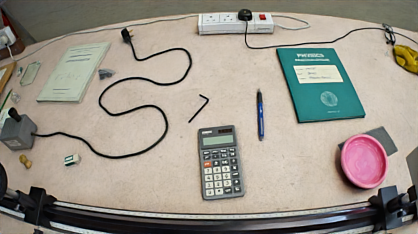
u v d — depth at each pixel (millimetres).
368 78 596
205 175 483
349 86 569
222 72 640
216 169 486
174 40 733
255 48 679
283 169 484
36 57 807
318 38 697
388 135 493
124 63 699
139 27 798
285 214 381
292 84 585
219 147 512
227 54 677
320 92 566
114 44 761
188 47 708
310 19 756
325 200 438
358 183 417
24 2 1217
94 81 673
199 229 352
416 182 254
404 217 333
